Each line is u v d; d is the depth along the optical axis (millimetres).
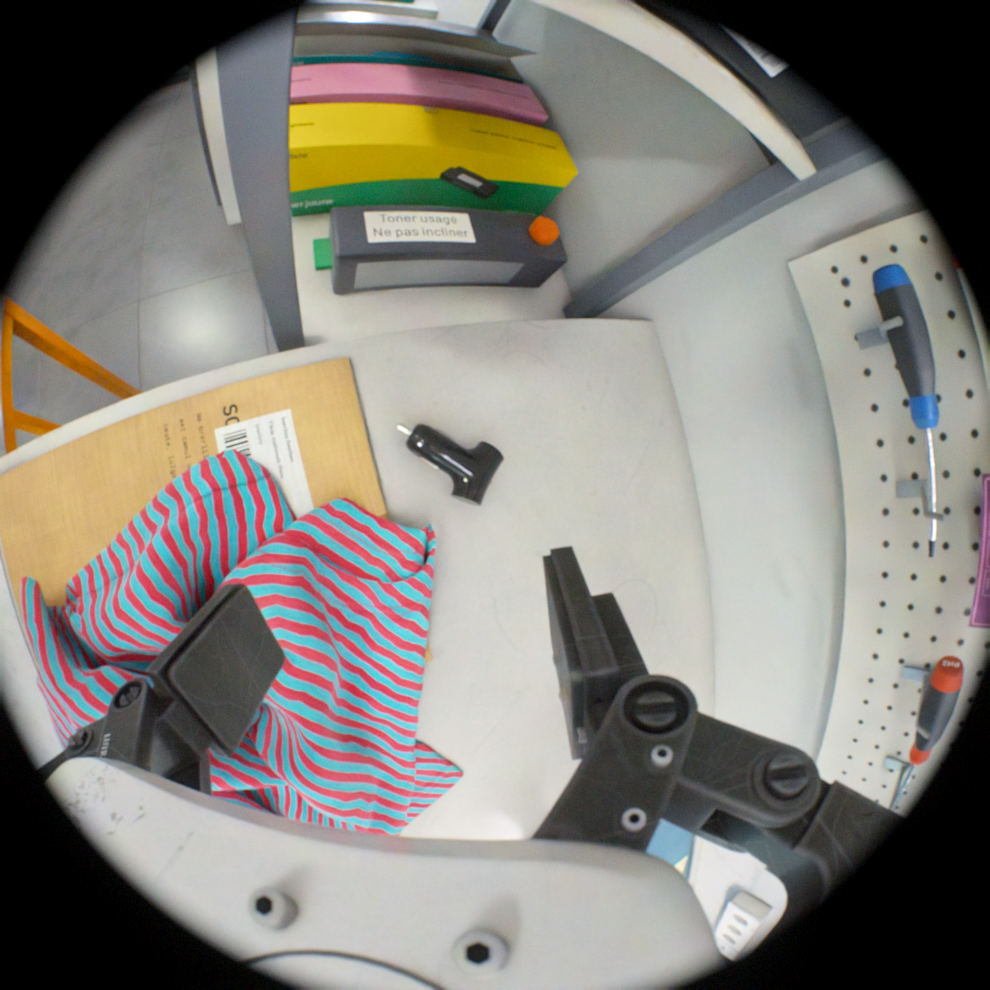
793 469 251
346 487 216
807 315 187
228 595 83
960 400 99
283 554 172
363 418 225
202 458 180
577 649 54
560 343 287
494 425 261
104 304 702
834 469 216
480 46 256
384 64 223
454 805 238
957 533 114
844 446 191
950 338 94
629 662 57
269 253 148
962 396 97
